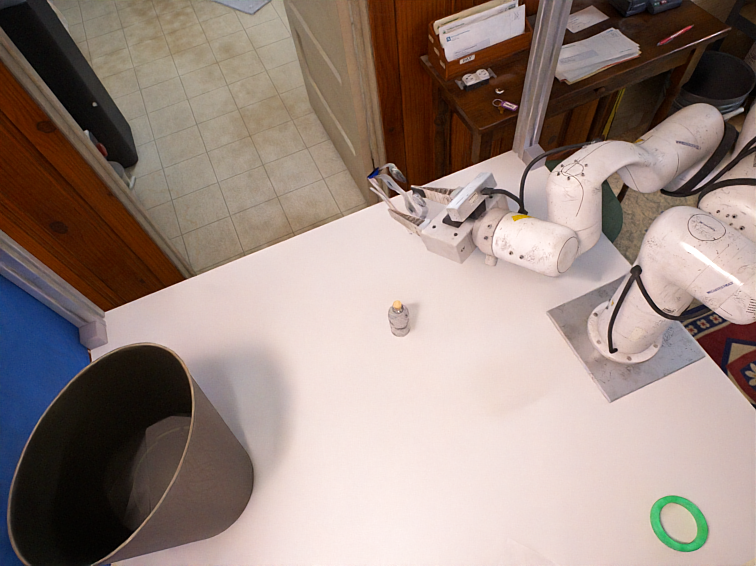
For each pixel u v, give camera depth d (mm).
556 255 669
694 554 714
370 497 796
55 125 1161
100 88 2285
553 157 2106
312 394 893
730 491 750
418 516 775
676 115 764
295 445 850
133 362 663
